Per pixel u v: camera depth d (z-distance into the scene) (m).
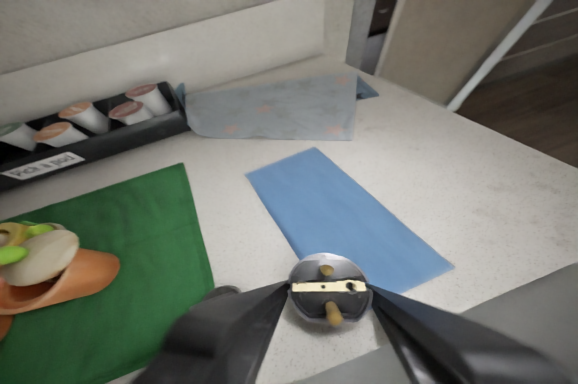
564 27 1.184
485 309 0.182
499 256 0.134
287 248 0.158
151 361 0.052
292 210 0.176
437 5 1.104
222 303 0.075
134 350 0.131
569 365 0.155
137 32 0.271
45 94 0.282
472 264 0.133
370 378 0.167
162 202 0.205
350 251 0.148
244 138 0.251
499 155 0.182
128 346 0.133
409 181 0.179
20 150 0.309
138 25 0.265
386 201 0.170
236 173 0.216
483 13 0.966
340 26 0.357
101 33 0.260
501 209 0.152
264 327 0.089
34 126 0.297
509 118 1.327
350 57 0.420
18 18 0.226
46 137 0.234
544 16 1.044
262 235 0.168
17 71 0.251
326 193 0.182
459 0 1.015
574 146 1.128
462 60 1.143
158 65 0.298
